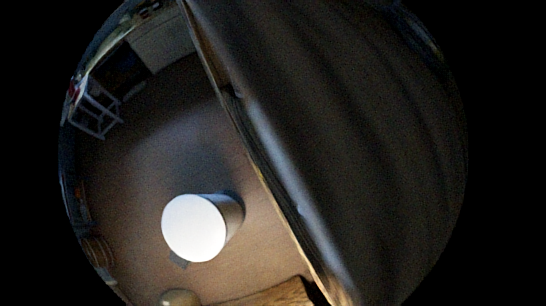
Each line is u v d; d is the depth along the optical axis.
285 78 0.064
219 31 0.072
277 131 0.059
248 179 1.504
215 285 1.276
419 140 0.058
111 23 0.915
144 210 1.433
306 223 0.323
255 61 0.066
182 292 1.144
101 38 0.991
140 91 1.743
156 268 1.291
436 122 0.061
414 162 0.056
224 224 0.783
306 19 0.074
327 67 0.066
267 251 1.362
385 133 0.059
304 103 0.062
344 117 0.060
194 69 1.780
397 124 0.060
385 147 0.058
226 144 1.575
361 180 0.055
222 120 1.628
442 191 0.052
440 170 0.055
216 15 0.075
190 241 0.742
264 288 1.273
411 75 0.067
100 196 1.447
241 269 1.322
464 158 0.056
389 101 0.062
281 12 0.075
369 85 0.064
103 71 1.556
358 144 0.058
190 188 1.488
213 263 1.332
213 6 0.078
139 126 1.634
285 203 0.332
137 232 1.376
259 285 1.282
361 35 0.072
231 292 1.260
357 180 0.055
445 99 0.065
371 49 0.070
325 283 0.290
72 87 0.675
